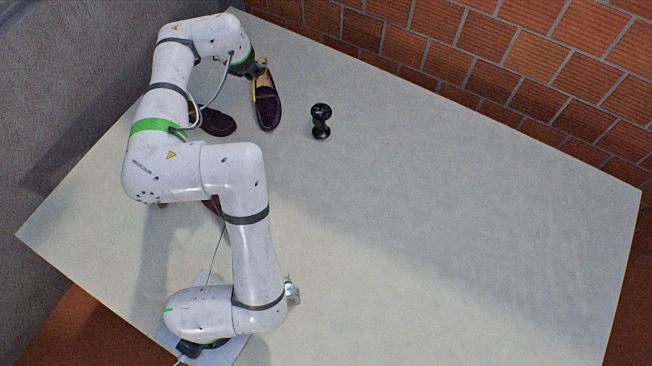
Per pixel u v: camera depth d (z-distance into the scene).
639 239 2.013
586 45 1.348
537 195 1.433
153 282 1.273
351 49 1.946
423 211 1.399
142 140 0.812
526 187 1.447
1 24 1.200
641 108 1.426
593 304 1.258
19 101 1.330
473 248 1.341
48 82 1.405
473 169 1.477
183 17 1.915
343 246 1.339
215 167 0.798
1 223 1.459
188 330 0.978
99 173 1.446
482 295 1.271
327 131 1.498
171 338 1.182
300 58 1.705
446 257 1.327
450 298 1.266
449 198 1.423
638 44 1.248
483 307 1.254
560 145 1.789
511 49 1.516
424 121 1.570
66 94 1.501
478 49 1.596
